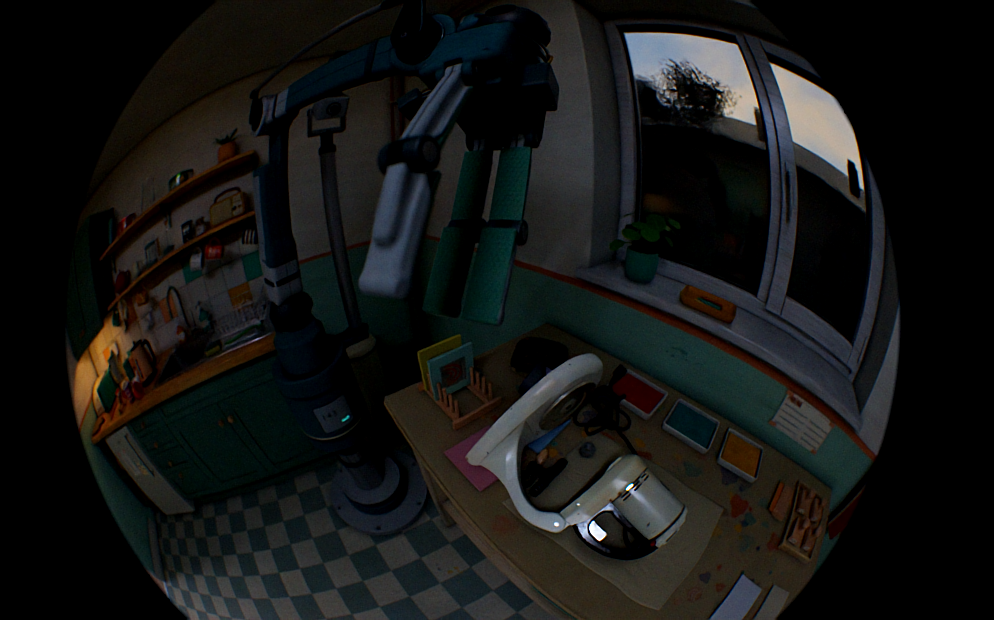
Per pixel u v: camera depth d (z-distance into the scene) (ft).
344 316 5.529
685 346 1.987
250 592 1.272
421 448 1.840
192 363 3.077
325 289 5.061
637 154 2.252
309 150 3.735
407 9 0.466
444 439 1.913
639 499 1.039
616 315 2.537
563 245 2.794
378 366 5.237
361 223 5.024
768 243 1.352
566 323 3.127
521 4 1.498
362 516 3.517
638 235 2.017
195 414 2.341
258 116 1.165
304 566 2.435
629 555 0.914
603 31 1.487
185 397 2.193
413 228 0.401
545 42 0.580
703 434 1.572
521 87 0.478
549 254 2.994
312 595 1.944
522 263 3.394
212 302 3.464
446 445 1.864
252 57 1.361
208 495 2.629
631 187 2.415
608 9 1.102
